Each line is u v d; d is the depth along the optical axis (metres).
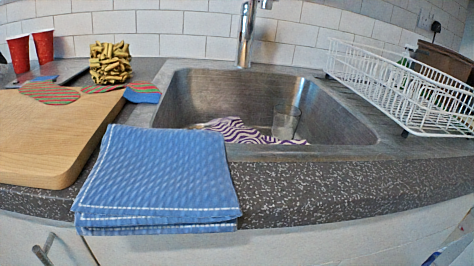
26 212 0.193
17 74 0.500
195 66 0.625
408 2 0.670
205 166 0.244
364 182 0.254
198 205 0.191
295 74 0.662
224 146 0.274
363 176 0.264
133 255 0.272
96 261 0.283
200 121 0.685
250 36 0.594
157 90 0.414
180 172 0.232
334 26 0.711
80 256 0.271
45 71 0.468
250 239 0.273
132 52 0.692
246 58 0.641
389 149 0.325
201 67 0.621
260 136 0.618
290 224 0.233
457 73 0.574
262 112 0.695
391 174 0.271
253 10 0.536
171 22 0.661
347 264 0.360
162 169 0.232
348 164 0.285
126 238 0.252
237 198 0.206
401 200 0.245
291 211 0.222
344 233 0.297
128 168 0.224
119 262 0.281
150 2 0.622
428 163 0.302
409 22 0.712
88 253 0.267
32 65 0.580
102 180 0.201
